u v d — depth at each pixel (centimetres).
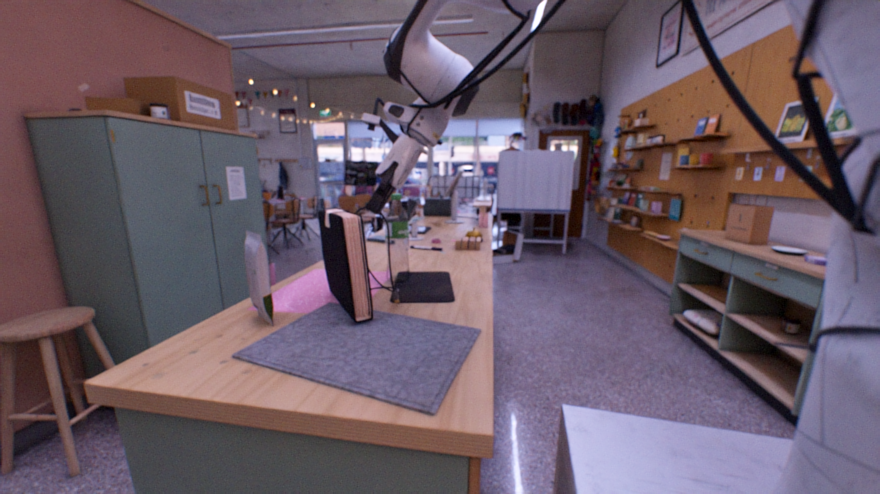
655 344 237.0
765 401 176.1
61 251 150.7
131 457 50.1
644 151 386.6
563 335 250.1
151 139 151.0
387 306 75.3
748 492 34.5
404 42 53.3
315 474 45.0
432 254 123.9
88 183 140.9
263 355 53.9
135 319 151.9
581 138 593.9
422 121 65.6
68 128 136.9
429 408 42.0
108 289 150.8
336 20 530.5
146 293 151.3
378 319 67.6
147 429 48.3
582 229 626.0
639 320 276.2
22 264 140.3
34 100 142.0
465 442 38.9
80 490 124.4
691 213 291.5
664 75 356.3
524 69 751.9
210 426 46.2
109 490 124.7
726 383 192.2
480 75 792.7
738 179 229.9
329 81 850.6
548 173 478.4
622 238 442.7
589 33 559.7
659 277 353.4
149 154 150.4
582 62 570.1
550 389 187.1
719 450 39.9
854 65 17.4
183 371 50.0
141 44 185.3
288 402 43.5
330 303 75.6
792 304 195.0
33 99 141.7
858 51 17.2
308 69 783.4
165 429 47.7
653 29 384.2
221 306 195.0
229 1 470.1
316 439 43.7
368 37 597.5
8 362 126.7
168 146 159.3
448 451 39.6
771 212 195.5
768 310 201.5
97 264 148.9
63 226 147.7
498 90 793.3
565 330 258.2
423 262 112.7
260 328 64.2
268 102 878.5
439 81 56.5
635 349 230.2
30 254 142.7
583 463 38.2
